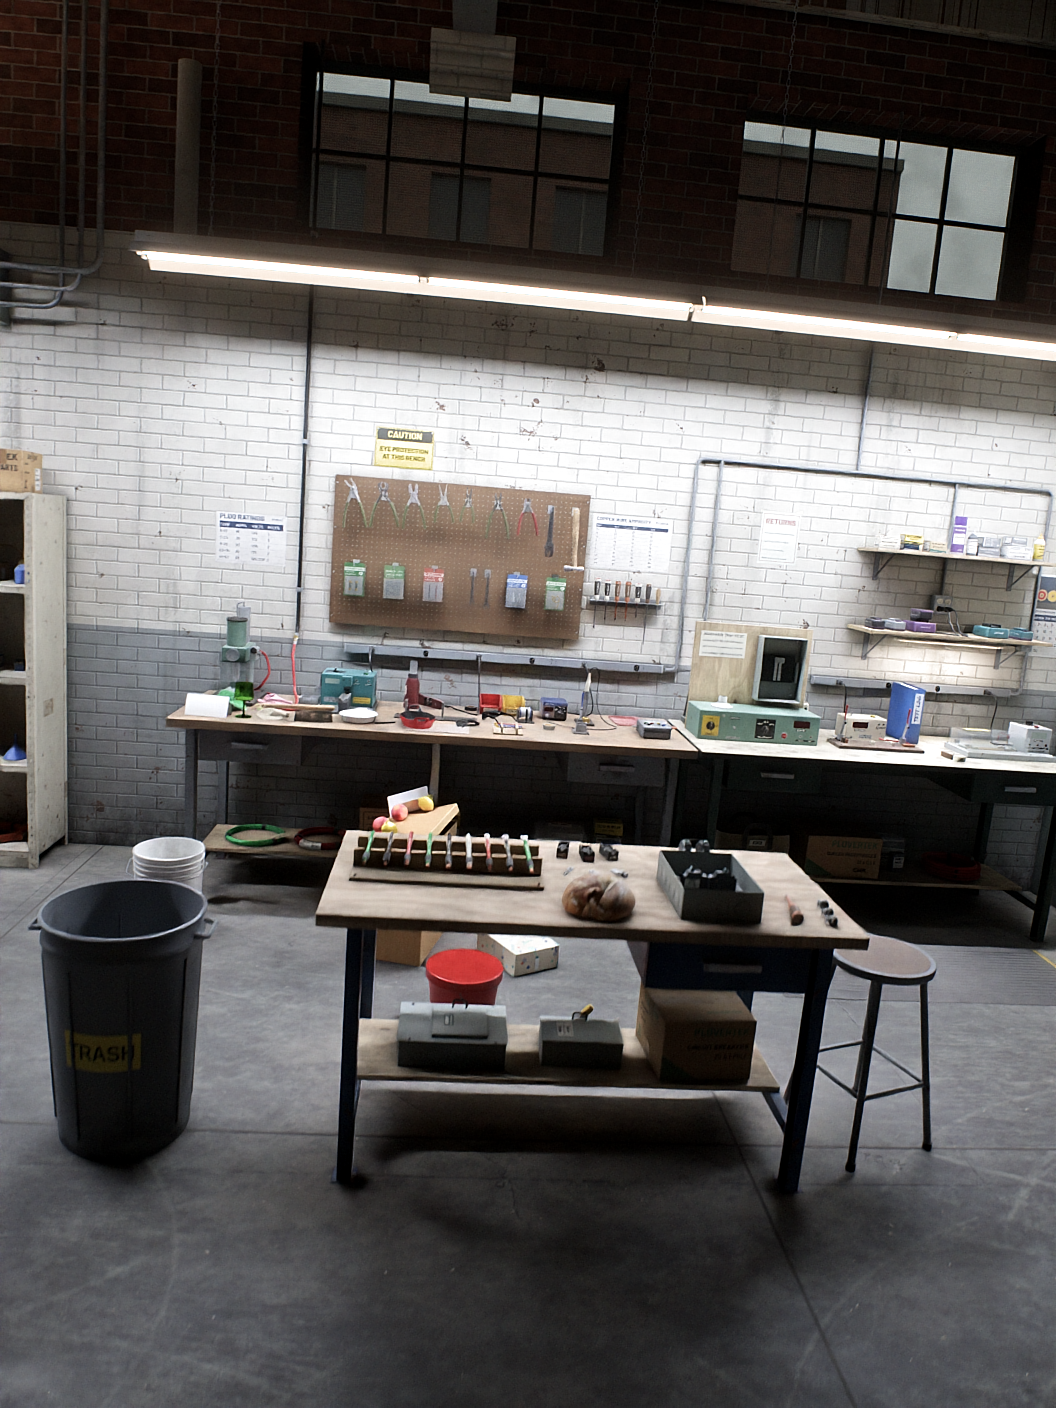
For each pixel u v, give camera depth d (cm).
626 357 487.1
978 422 505.7
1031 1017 396.7
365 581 495.1
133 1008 257.0
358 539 491.0
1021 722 537.7
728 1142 297.3
